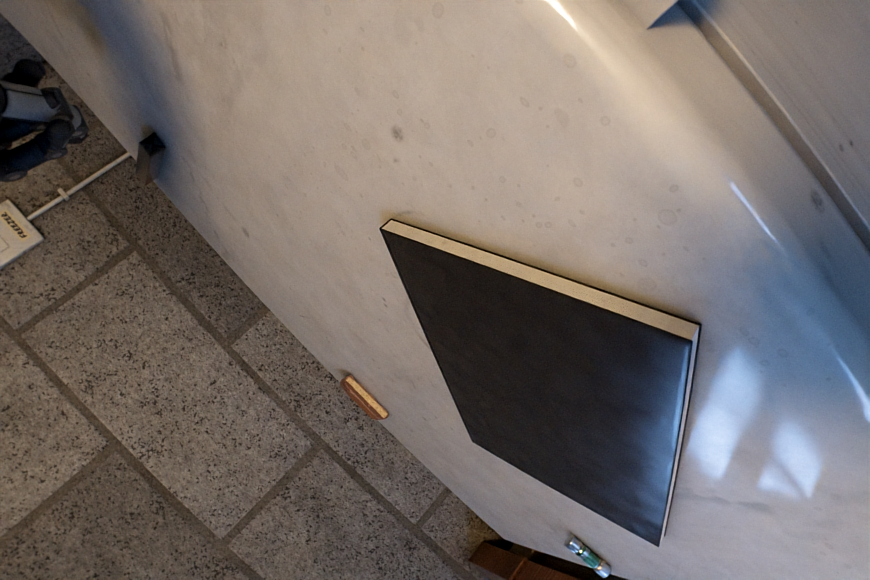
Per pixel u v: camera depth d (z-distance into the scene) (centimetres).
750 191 15.2
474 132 20.0
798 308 15.7
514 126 18.4
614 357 22.0
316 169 30.6
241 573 73.4
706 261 16.8
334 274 40.5
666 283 18.7
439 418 48.1
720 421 21.8
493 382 31.9
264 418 81.5
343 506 82.6
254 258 53.4
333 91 24.1
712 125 15.1
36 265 73.0
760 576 28.9
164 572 69.2
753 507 24.4
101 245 77.8
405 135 22.9
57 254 74.6
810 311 15.6
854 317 15.8
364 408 59.7
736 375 19.3
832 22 23.2
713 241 16.1
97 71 48.3
